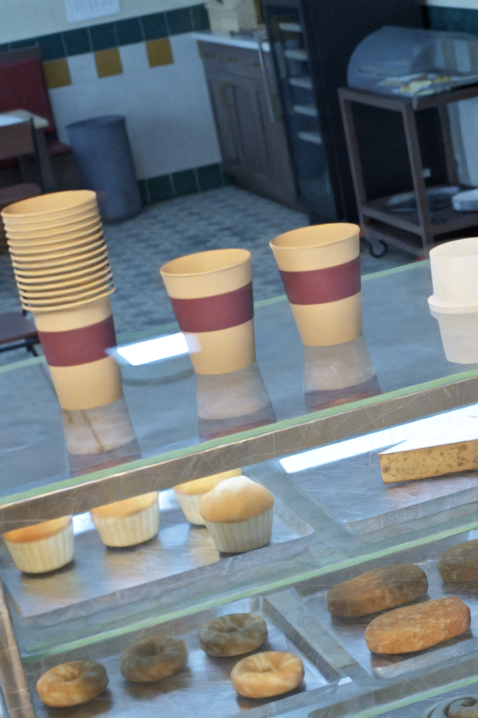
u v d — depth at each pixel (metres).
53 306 1.513
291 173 8.997
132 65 10.443
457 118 8.487
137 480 1.401
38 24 10.184
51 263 1.494
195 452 1.414
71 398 1.547
